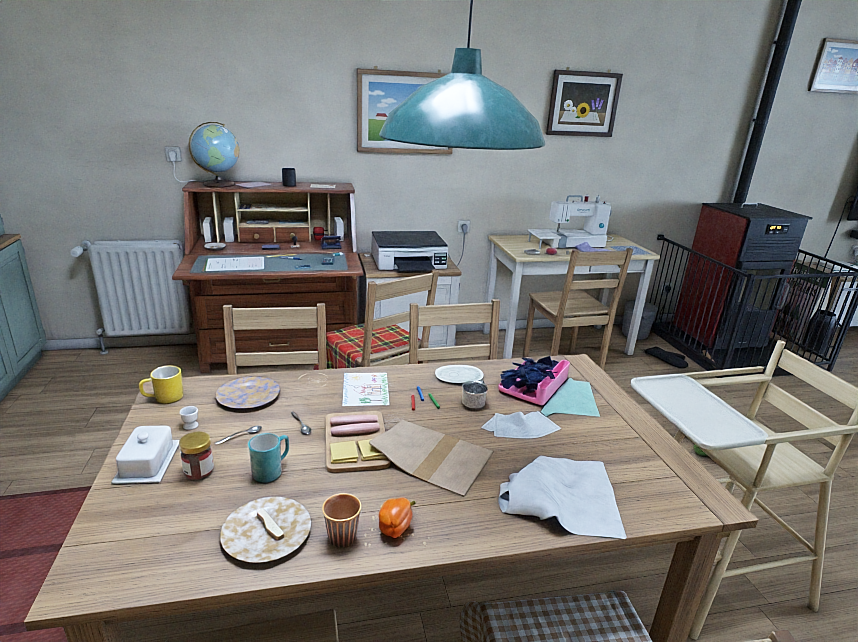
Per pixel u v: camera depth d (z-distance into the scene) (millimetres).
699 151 3936
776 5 3630
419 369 1965
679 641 1573
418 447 1536
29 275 3237
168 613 1148
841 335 3667
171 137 3185
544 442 1595
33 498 2303
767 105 3796
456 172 3623
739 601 2012
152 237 3383
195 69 3075
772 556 2219
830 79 3914
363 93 3298
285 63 3157
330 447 1478
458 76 1173
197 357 3524
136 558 1147
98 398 3033
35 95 2966
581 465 1493
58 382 3165
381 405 1734
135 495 1316
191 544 1188
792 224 3648
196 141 3011
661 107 3744
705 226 3940
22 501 2284
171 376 1730
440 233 3769
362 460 1451
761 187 4166
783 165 4130
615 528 1282
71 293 3414
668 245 4056
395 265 3358
